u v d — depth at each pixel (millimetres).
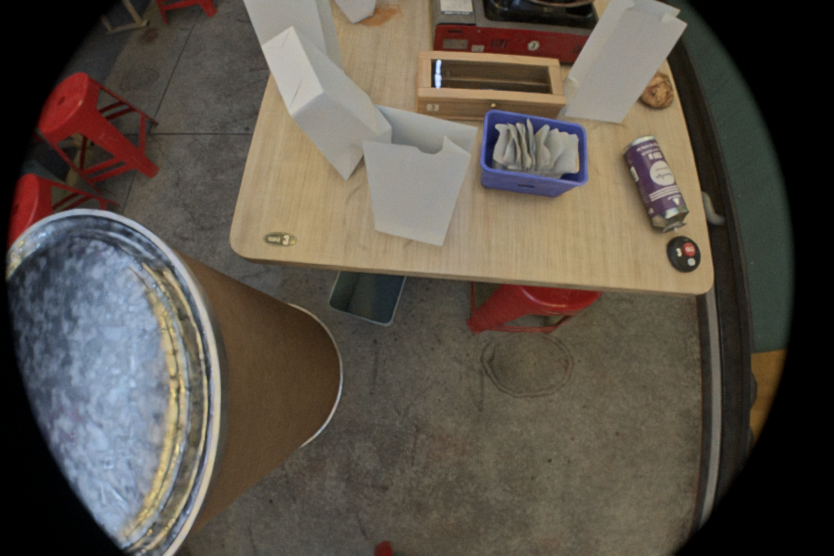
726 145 1202
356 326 1324
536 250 611
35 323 430
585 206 632
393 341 1309
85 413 400
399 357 1294
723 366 1177
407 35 739
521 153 586
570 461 1193
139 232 464
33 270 450
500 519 1148
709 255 607
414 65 716
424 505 1164
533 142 574
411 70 713
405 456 1207
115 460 386
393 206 525
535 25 636
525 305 920
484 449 1210
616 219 625
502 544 1125
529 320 1324
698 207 632
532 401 1250
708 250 609
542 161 557
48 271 450
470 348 1300
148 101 1612
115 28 1754
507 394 1257
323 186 645
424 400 1255
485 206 633
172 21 1765
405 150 393
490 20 638
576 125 578
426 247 614
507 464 1196
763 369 951
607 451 1198
